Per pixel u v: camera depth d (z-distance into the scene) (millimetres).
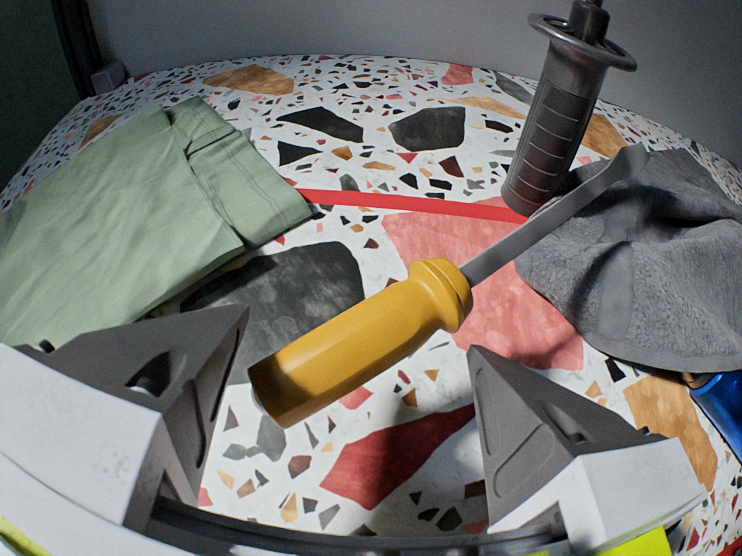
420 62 358
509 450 79
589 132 295
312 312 178
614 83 327
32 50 361
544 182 193
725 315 155
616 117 329
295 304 180
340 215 215
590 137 289
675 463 52
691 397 143
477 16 305
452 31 327
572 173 226
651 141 309
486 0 286
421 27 329
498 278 191
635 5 227
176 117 284
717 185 274
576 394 87
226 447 138
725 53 203
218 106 298
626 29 259
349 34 345
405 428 146
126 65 362
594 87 137
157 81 355
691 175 272
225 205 213
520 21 298
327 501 127
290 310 178
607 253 161
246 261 195
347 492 129
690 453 123
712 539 81
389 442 142
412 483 132
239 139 249
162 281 163
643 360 141
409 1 303
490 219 216
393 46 353
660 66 279
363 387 157
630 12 238
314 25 336
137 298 158
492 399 95
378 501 127
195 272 168
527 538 53
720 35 187
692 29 209
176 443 52
